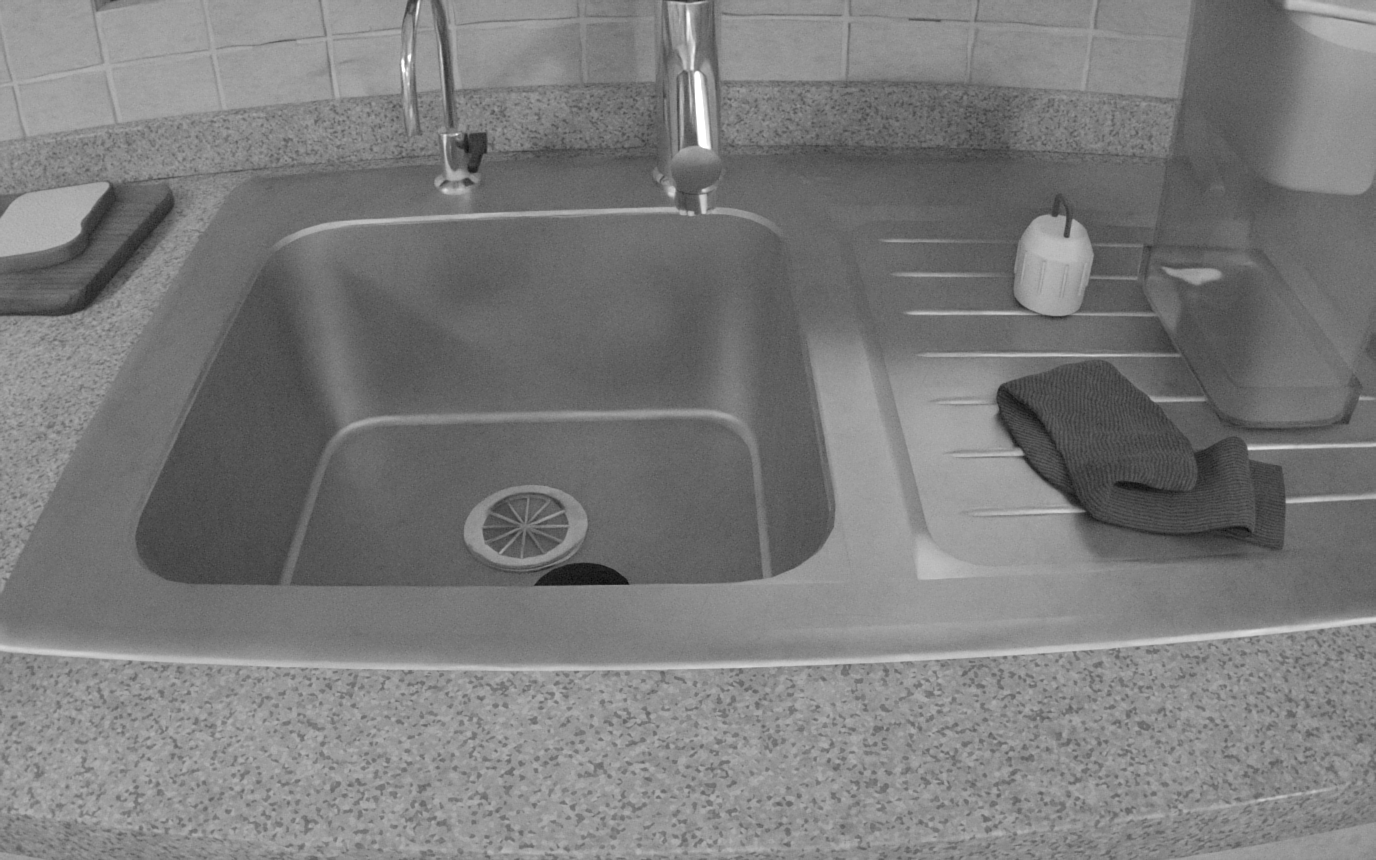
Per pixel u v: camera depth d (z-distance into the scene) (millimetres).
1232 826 426
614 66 852
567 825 420
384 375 859
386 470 836
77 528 538
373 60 837
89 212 766
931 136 872
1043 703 462
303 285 795
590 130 864
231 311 697
